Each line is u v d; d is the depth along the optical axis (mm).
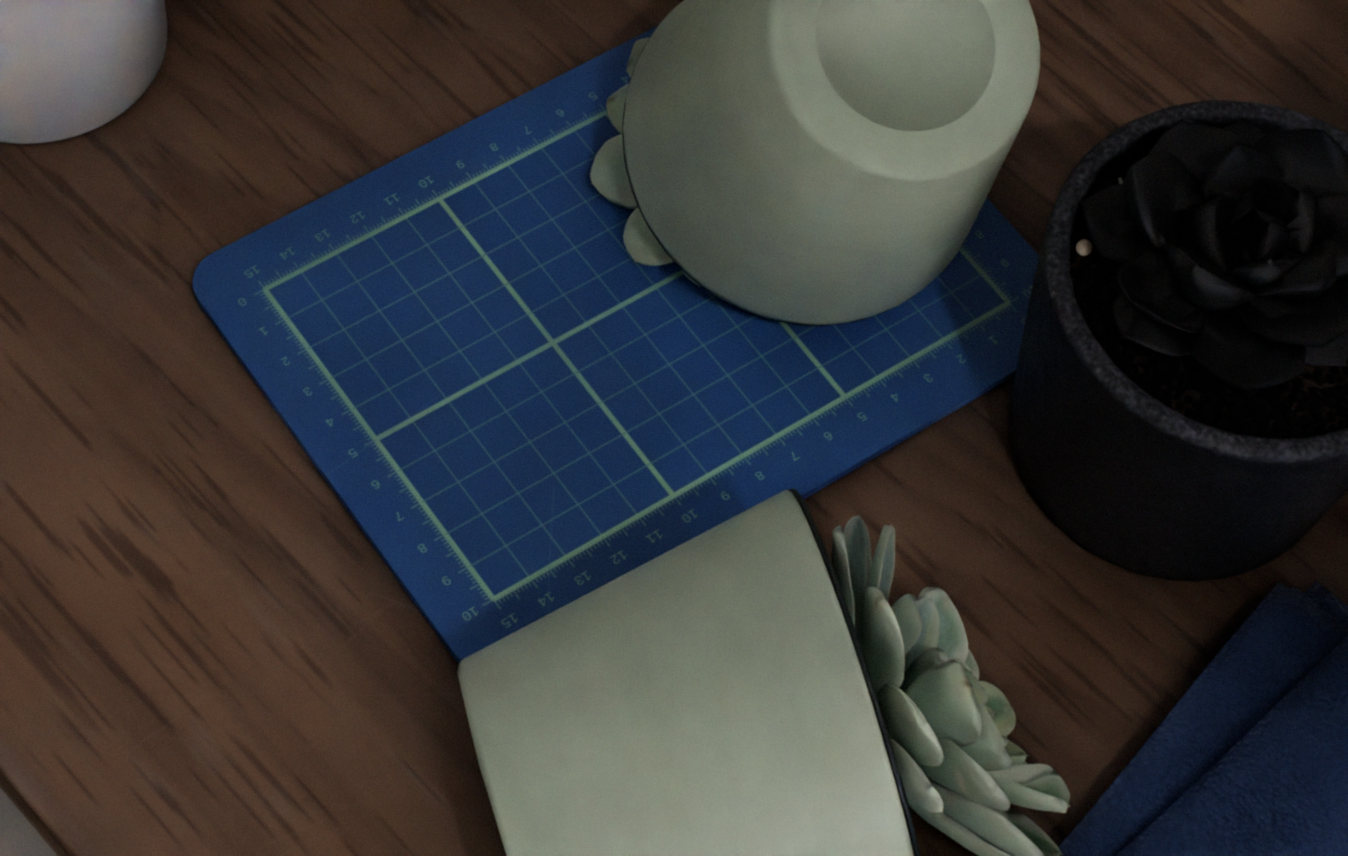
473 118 729
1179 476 613
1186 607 663
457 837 627
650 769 562
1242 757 628
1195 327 601
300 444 675
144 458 673
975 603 662
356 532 665
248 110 728
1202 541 640
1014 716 615
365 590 657
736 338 693
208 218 710
